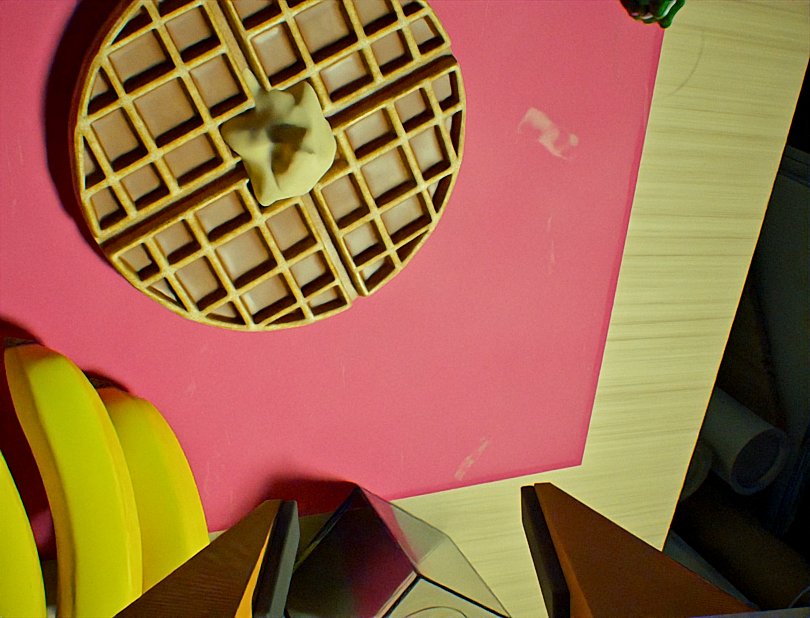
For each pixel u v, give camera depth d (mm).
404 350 519
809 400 1129
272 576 120
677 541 986
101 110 388
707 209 572
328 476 530
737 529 1027
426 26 439
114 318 443
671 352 606
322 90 425
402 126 453
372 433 532
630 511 650
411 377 528
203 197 424
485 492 585
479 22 463
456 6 455
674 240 571
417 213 476
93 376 450
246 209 434
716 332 617
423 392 535
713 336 617
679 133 541
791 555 986
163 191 416
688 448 650
